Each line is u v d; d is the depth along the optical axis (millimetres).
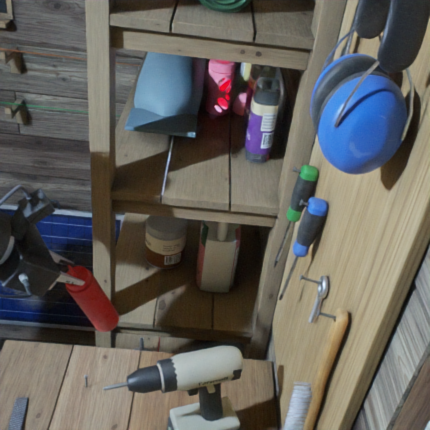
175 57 1303
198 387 914
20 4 1963
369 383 608
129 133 1288
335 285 725
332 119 498
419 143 495
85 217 2284
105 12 876
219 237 1299
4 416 1045
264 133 1194
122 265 1446
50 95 2165
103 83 944
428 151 475
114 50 962
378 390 592
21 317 2390
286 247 1152
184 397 1129
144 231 1581
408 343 528
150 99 1199
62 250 2317
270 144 1220
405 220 511
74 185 2402
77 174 2371
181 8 960
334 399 680
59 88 2145
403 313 547
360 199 653
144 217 1638
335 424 666
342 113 486
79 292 978
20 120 2203
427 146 478
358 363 604
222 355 916
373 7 536
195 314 1330
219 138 1323
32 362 1156
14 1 1957
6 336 2351
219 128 1369
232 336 1336
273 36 900
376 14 540
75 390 1112
